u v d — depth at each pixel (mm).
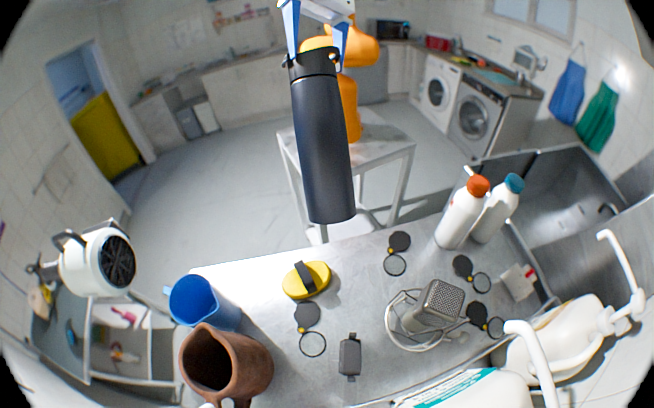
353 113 739
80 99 1713
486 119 1574
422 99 2536
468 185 373
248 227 1671
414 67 2484
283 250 1522
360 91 2668
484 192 351
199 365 256
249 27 2187
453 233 446
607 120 616
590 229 229
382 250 517
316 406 300
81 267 241
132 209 1924
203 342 269
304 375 344
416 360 344
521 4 997
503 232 526
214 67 2074
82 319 397
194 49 2162
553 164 834
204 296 413
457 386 201
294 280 453
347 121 750
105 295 281
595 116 737
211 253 1529
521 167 782
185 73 2285
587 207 774
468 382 194
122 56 1573
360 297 446
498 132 1518
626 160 516
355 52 556
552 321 198
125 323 841
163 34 1805
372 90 2686
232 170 2158
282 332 405
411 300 430
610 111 556
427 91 2318
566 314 176
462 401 150
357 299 444
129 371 644
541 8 796
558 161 829
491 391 139
